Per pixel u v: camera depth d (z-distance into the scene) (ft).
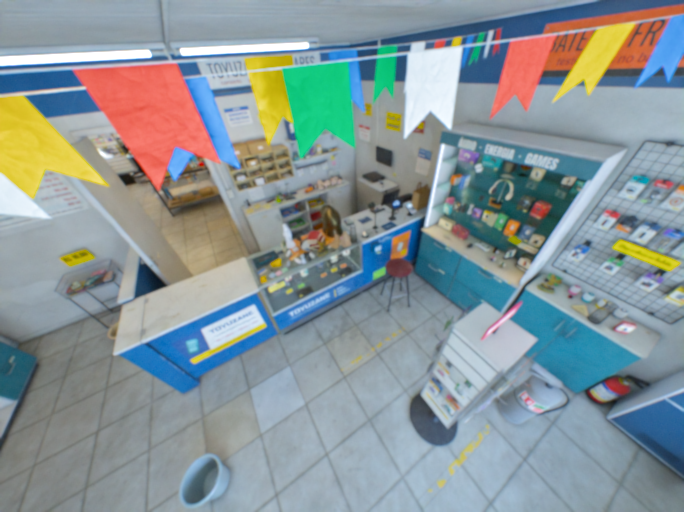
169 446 6.611
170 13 3.022
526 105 1.932
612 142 4.842
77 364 8.730
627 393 6.434
